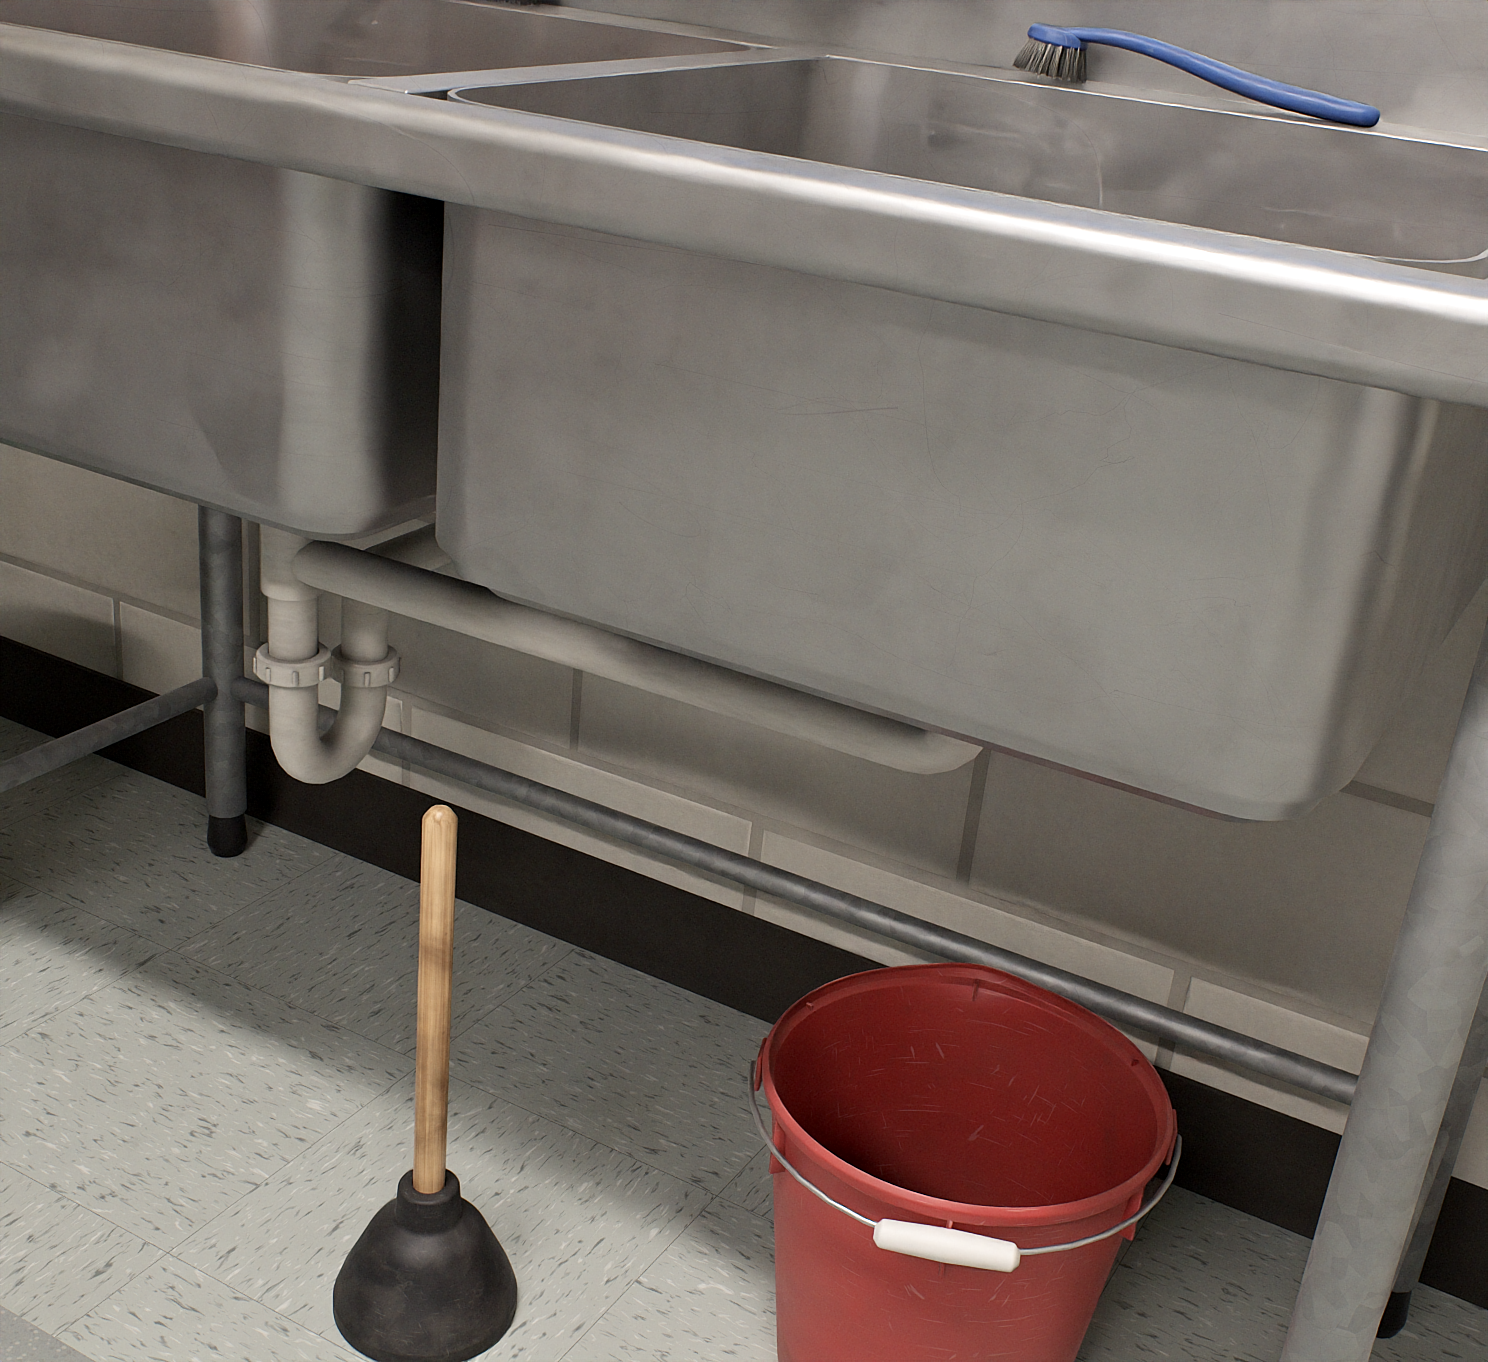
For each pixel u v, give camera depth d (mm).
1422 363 705
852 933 1709
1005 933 1626
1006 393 842
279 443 1076
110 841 1977
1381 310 707
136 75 982
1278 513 797
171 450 1122
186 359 1091
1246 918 1505
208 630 1858
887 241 798
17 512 2108
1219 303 736
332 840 2005
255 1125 1571
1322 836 1451
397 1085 1637
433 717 1885
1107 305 759
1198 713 844
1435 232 1167
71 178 1091
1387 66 1222
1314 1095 1524
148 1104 1584
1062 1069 1386
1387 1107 876
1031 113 1270
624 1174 1554
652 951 1831
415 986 1779
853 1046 1399
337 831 2003
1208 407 797
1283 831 1465
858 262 808
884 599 907
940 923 1656
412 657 1873
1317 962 1487
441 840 1222
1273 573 807
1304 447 783
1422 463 797
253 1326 1363
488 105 934
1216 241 744
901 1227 1157
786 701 1236
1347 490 787
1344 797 1432
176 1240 1437
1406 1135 878
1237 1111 1560
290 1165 1528
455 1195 1345
